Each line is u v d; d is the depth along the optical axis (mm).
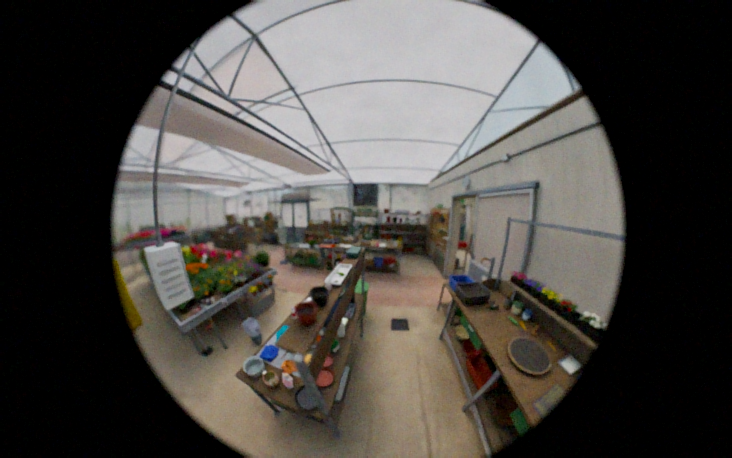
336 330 661
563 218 659
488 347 696
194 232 5257
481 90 1258
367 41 886
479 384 680
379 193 6098
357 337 1602
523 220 1074
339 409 686
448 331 1562
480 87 1214
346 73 1378
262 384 485
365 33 779
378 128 2692
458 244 3677
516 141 1129
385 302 2718
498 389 599
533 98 682
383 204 6146
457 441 358
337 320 684
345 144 3344
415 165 4256
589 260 383
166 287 261
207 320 1400
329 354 843
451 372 1103
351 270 1011
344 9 482
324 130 2744
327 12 497
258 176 4970
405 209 6051
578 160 420
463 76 1143
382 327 2033
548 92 471
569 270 561
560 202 682
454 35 625
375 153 3751
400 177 5349
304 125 2503
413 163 4145
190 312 909
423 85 1489
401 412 745
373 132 2835
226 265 2022
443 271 3668
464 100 1564
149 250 214
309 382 327
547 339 506
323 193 6432
